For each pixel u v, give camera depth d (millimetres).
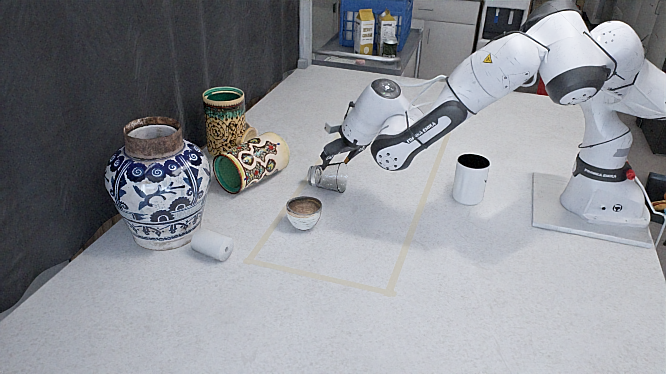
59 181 1188
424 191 1562
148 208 1188
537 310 1158
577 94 1054
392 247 1332
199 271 1234
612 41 1073
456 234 1386
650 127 3971
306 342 1063
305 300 1163
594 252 1339
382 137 1252
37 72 1085
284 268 1251
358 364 1020
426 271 1258
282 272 1239
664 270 2715
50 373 982
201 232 1266
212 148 1654
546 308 1164
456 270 1264
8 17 995
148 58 1423
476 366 1025
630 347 1077
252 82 2084
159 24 1433
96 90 1258
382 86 1271
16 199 1109
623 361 1046
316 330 1091
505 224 1431
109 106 1305
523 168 1698
